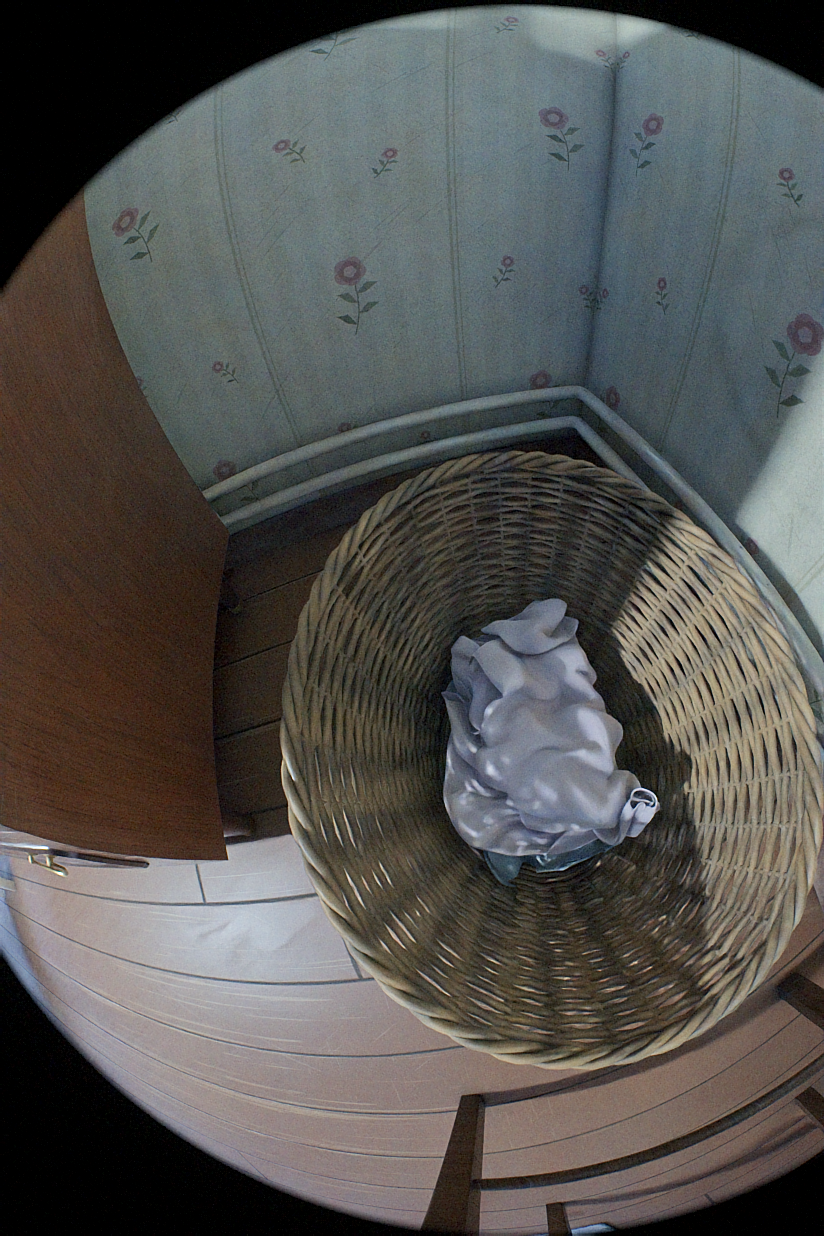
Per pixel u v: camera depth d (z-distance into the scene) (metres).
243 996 0.209
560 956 0.191
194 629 0.310
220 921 0.263
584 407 0.584
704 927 0.158
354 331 0.353
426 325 0.385
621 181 0.226
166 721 0.225
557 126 0.155
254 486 0.469
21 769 0.055
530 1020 0.112
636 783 0.269
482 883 0.290
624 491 0.262
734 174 0.117
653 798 0.236
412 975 0.115
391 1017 0.235
